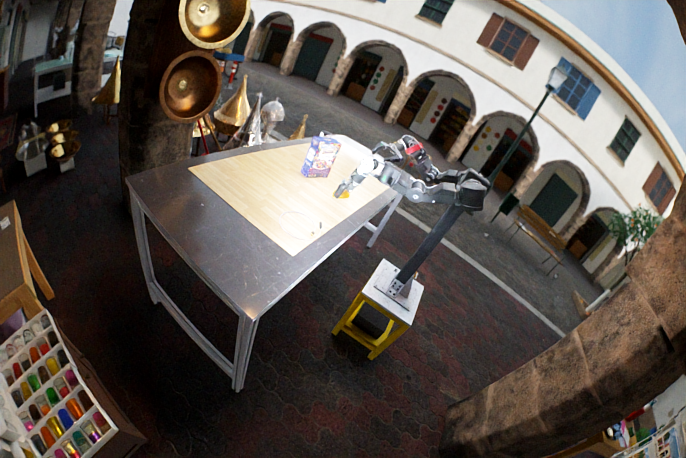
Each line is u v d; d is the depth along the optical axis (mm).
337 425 1135
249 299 598
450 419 1325
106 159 1679
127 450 507
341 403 1242
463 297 2529
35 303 395
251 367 1188
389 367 1548
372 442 1121
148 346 976
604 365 586
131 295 1099
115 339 889
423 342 1830
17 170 894
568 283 5403
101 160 1637
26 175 964
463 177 998
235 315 1366
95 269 1047
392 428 1224
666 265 454
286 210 932
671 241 451
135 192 653
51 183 1137
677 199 438
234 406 996
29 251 542
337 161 1528
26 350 301
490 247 4070
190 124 1351
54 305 741
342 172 1426
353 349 1547
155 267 1305
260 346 1300
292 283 698
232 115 2337
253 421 983
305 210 985
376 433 1170
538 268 4735
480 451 947
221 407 962
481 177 936
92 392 428
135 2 611
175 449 707
